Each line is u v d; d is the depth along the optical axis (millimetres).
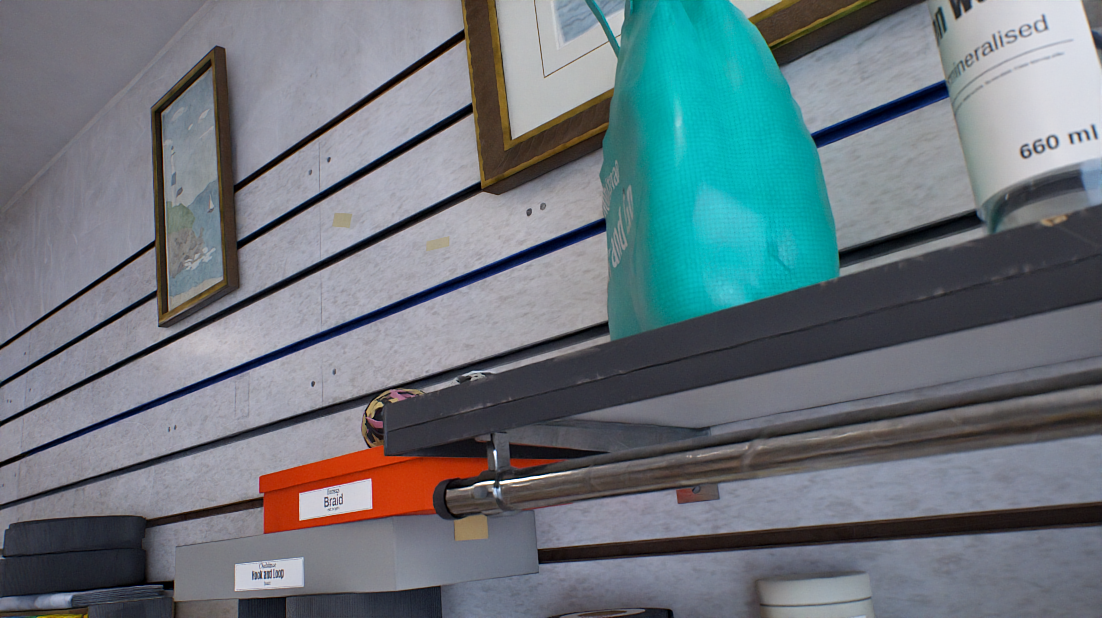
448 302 949
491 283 904
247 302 1300
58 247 1910
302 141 1229
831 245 452
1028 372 543
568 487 480
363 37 1151
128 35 1584
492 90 897
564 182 851
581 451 708
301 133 1230
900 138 622
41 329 1909
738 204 439
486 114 897
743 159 451
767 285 436
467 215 948
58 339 1822
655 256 451
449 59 1012
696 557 688
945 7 380
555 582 785
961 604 551
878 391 582
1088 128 330
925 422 353
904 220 612
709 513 686
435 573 701
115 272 1651
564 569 780
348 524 721
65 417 1725
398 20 1099
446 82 1009
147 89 1674
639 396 427
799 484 637
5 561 1237
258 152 1313
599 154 824
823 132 667
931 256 339
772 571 642
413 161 1032
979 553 548
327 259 1137
